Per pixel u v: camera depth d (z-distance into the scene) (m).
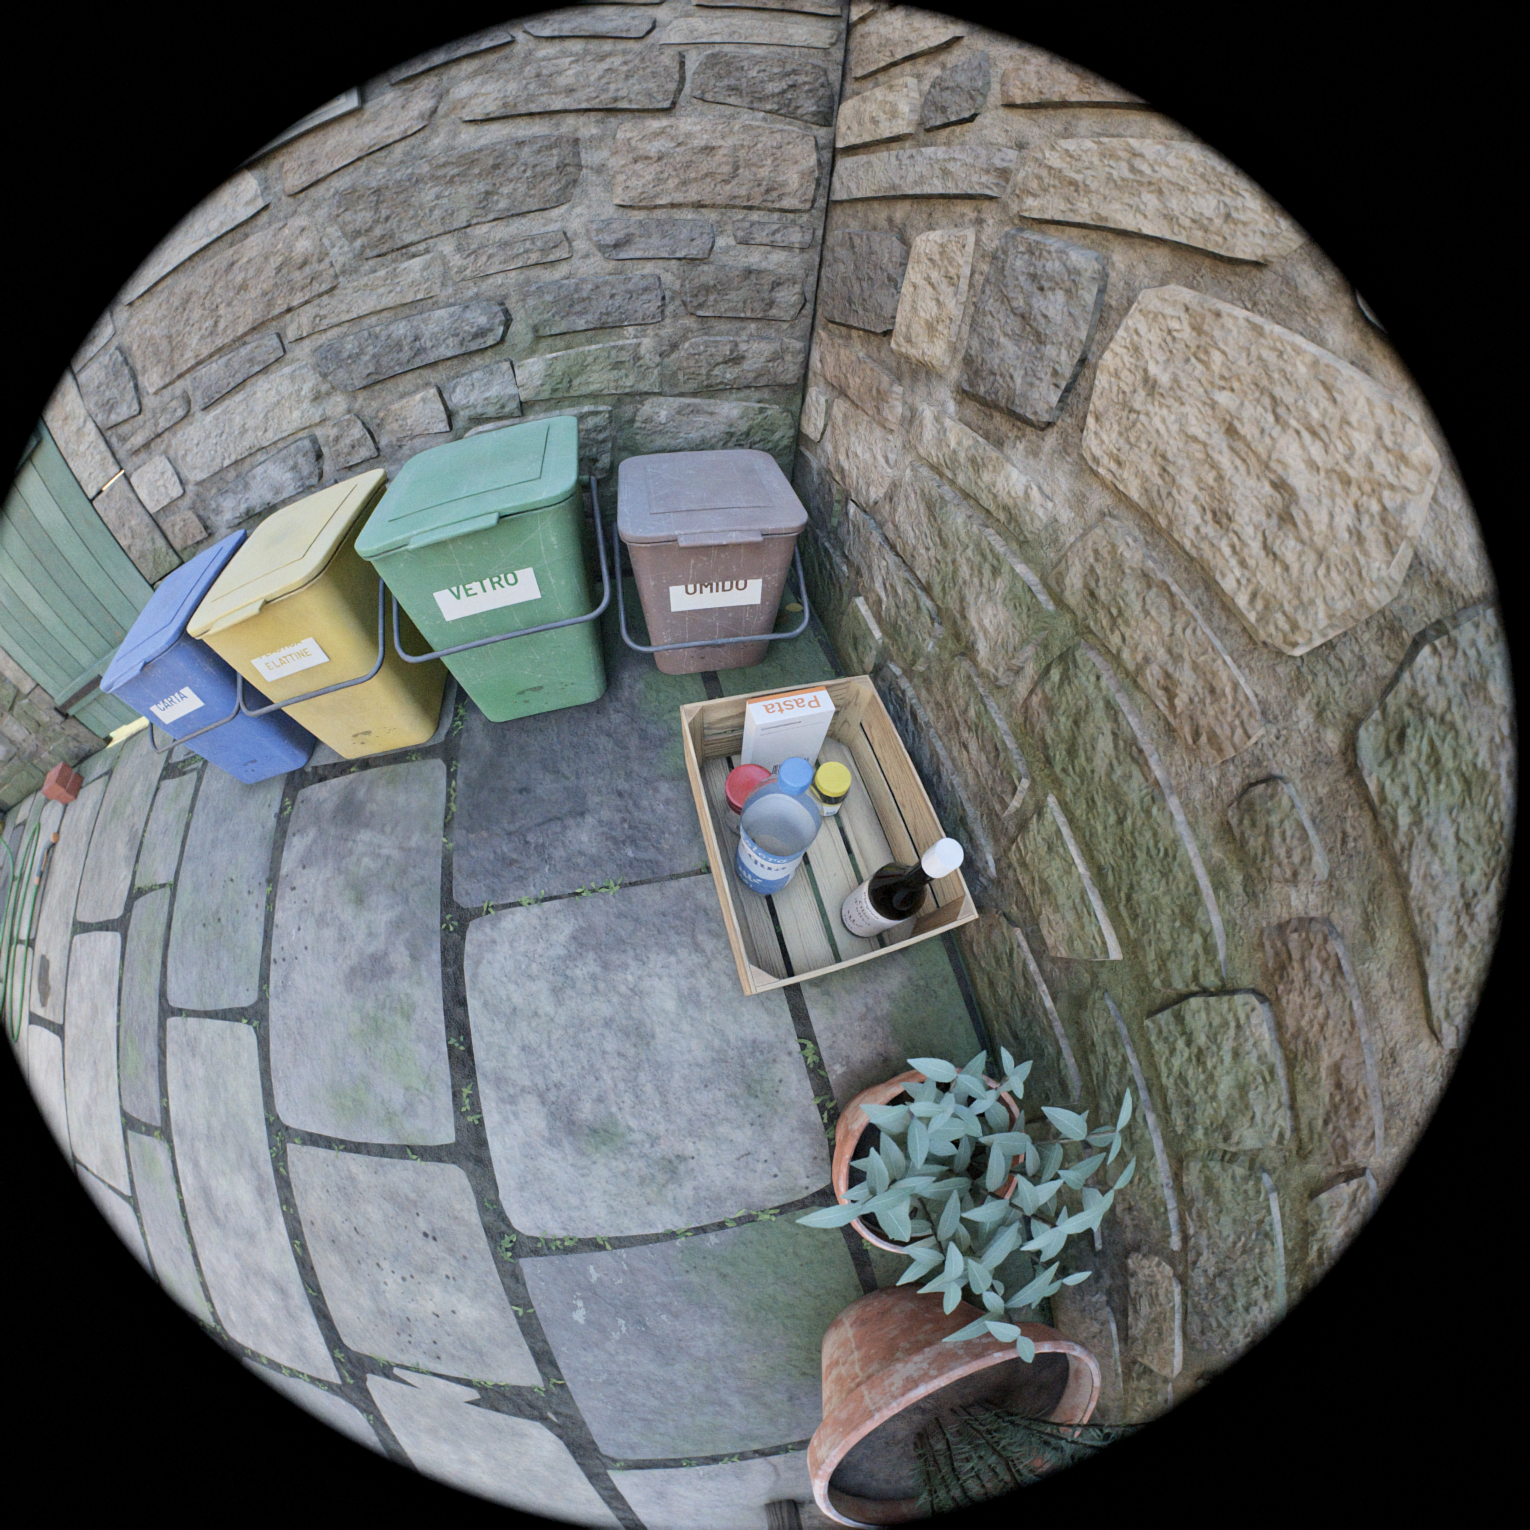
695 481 0.665
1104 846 0.351
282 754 0.683
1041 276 0.210
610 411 0.715
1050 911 0.433
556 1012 0.578
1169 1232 0.181
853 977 0.628
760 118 0.254
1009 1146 0.291
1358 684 0.112
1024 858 0.474
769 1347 0.317
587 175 0.310
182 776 0.694
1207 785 0.245
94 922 0.424
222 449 0.408
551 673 0.749
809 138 0.288
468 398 0.593
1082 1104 0.371
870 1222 0.339
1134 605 0.280
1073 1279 0.172
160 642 0.350
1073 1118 0.261
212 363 0.266
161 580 0.510
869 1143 0.387
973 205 0.219
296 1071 0.450
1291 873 0.166
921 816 0.615
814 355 0.658
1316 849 0.147
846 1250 0.412
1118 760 0.326
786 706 0.640
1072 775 0.385
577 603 0.639
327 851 0.659
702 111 0.235
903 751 0.634
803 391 0.769
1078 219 0.140
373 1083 0.475
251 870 0.613
